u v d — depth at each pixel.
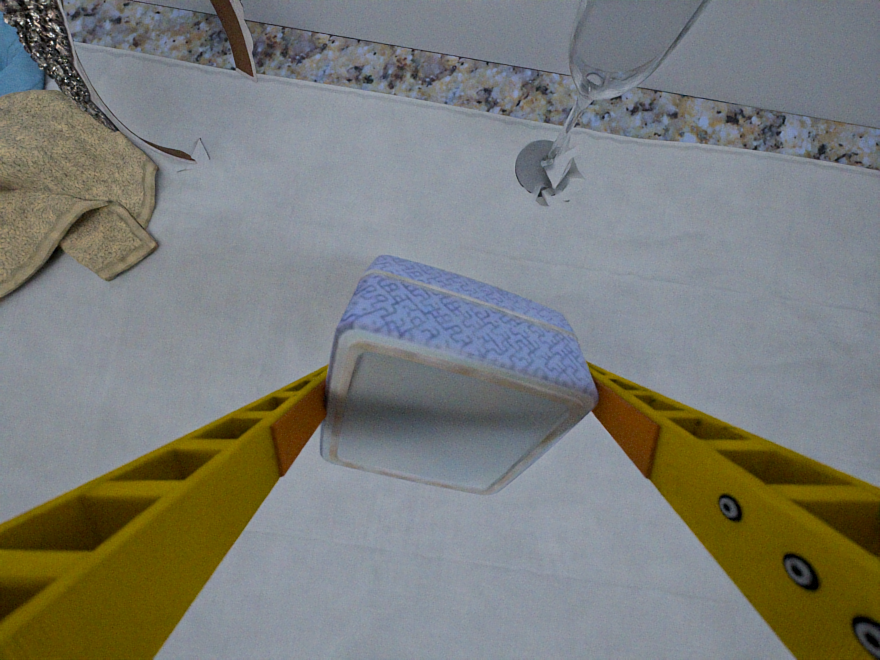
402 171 0.298
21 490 0.275
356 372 0.074
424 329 0.068
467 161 0.300
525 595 0.280
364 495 0.281
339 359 0.071
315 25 0.297
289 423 0.066
